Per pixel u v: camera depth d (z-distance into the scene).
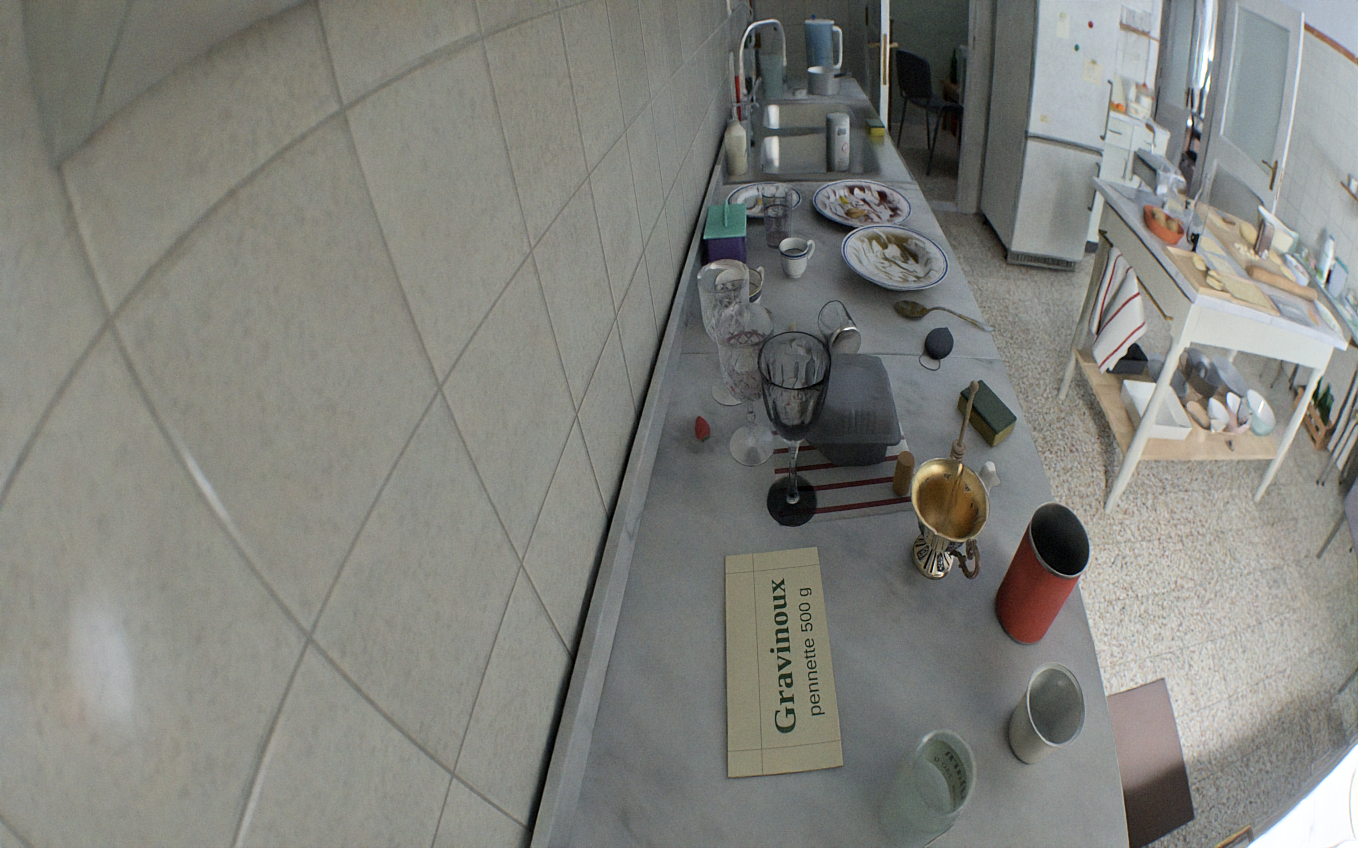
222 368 0.128
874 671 0.447
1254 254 0.905
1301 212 1.151
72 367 0.055
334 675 0.184
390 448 0.235
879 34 1.974
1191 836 0.641
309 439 0.178
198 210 0.107
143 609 0.084
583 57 0.458
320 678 0.175
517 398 0.373
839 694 0.440
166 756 0.082
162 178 0.087
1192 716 0.848
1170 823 0.702
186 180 0.099
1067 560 0.400
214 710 0.111
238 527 0.136
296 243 0.163
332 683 0.182
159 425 0.097
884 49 1.974
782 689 0.450
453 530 0.292
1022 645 0.422
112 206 0.065
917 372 0.713
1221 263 0.907
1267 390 1.490
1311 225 1.065
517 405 0.374
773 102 1.904
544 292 0.412
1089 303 1.521
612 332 0.582
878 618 0.482
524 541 0.384
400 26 0.207
